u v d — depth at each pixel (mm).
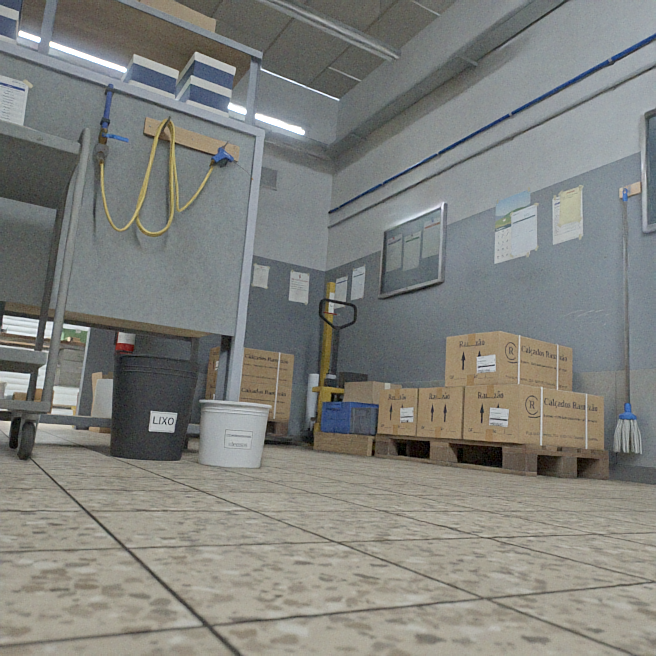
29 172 1818
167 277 2420
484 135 4325
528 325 3704
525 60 4080
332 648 370
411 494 1422
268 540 708
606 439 3133
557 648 401
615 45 3463
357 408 4001
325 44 5536
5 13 2354
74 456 1830
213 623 399
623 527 1092
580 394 3013
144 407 1911
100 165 2216
